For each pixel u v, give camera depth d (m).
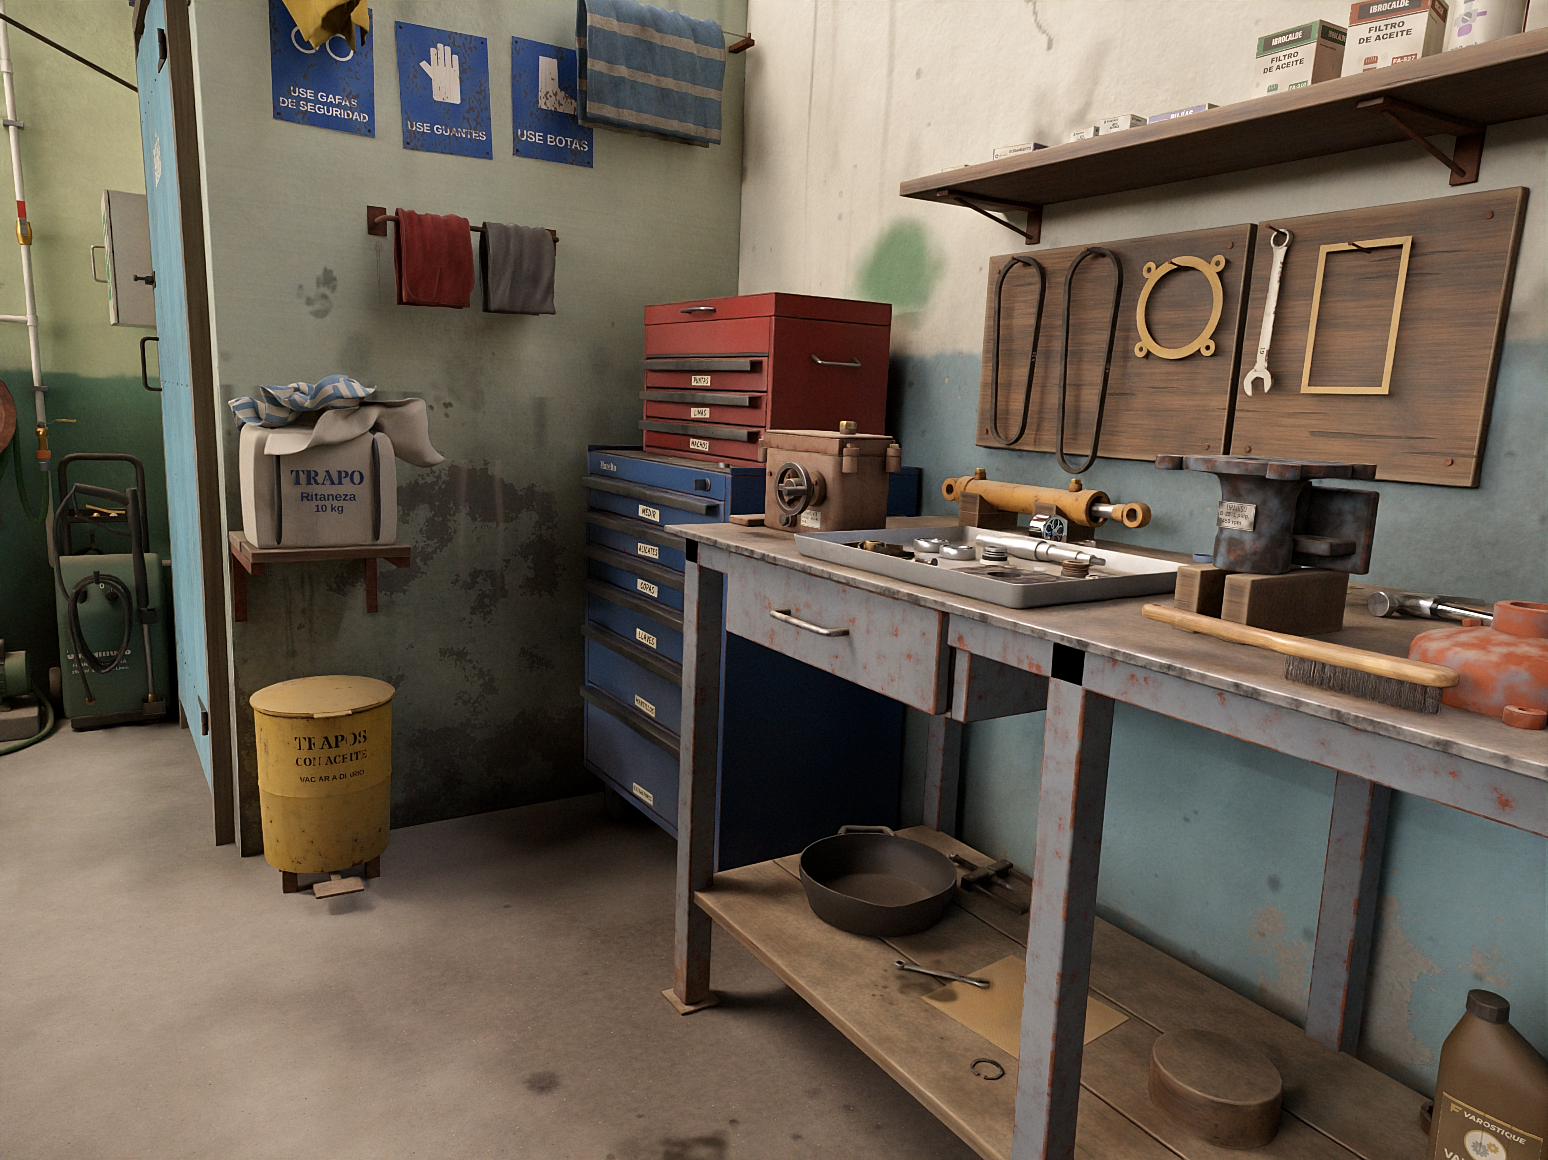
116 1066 1.717
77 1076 1.692
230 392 2.279
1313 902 1.606
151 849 2.478
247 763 2.419
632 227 2.691
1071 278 1.864
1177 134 1.437
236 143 2.213
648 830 2.675
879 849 1.969
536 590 2.714
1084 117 1.876
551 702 2.788
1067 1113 1.192
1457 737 0.778
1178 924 1.809
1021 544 1.545
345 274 2.358
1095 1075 1.416
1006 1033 1.496
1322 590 1.109
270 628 2.397
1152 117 1.533
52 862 2.402
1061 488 1.964
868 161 2.383
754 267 2.806
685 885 1.884
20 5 3.177
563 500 2.712
